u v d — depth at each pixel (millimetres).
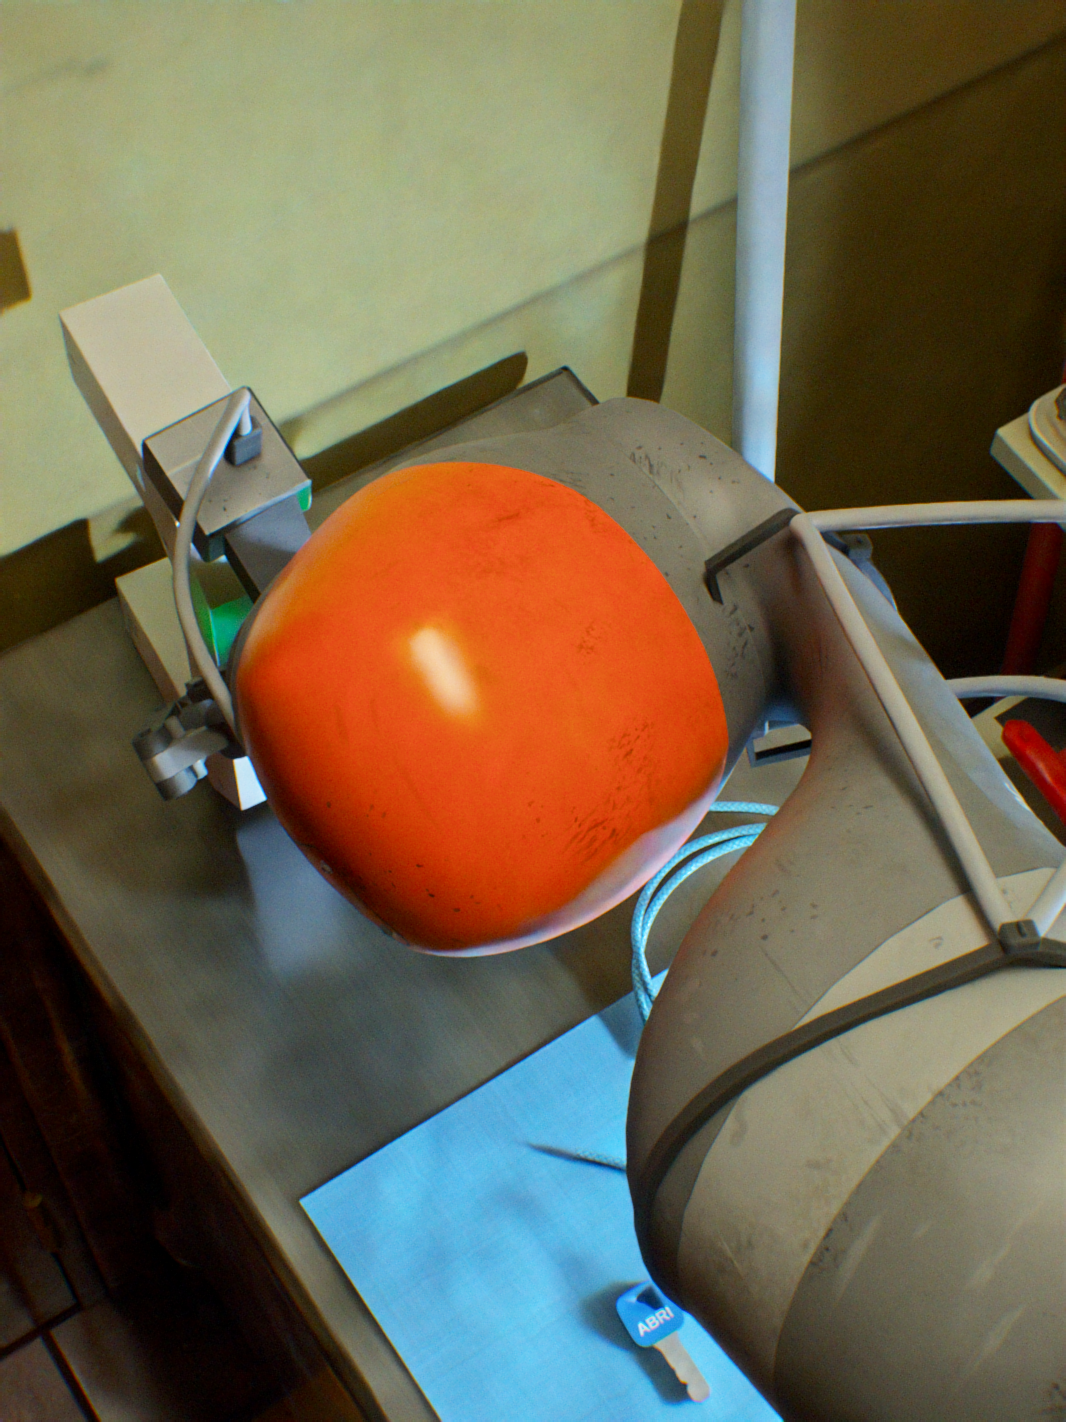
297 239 975
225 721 785
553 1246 896
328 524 602
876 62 1135
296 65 895
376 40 911
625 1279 890
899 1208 433
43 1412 1768
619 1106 928
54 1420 1765
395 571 554
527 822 544
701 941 487
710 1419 863
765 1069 456
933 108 1199
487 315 1102
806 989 461
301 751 555
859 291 1303
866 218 1245
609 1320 882
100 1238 1684
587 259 1116
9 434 960
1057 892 460
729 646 595
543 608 553
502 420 1111
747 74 1014
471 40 944
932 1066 441
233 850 984
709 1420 863
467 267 1062
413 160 981
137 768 1003
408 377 1102
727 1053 466
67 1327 1803
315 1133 918
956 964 448
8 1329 1759
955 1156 431
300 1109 923
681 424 610
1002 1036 440
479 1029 944
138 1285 1809
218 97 883
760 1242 455
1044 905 456
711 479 598
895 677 541
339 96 923
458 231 1037
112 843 983
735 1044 465
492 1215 902
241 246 957
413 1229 898
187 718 846
